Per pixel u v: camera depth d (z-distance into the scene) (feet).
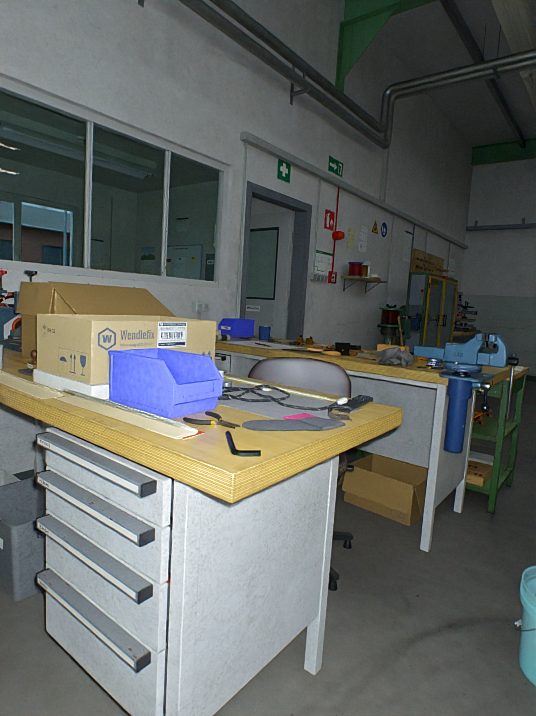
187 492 2.773
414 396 8.855
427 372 6.607
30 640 4.678
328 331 16.251
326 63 14.244
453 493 9.246
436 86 16.058
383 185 18.067
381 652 4.823
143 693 3.041
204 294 11.250
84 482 3.370
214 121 10.846
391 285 20.159
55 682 4.191
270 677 4.412
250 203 12.168
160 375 3.234
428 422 8.709
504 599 5.851
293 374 5.581
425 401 8.726
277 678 4.405
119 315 4.825
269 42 11.357
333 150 15.143
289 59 12.091
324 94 13.424
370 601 5.666
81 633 3.515
